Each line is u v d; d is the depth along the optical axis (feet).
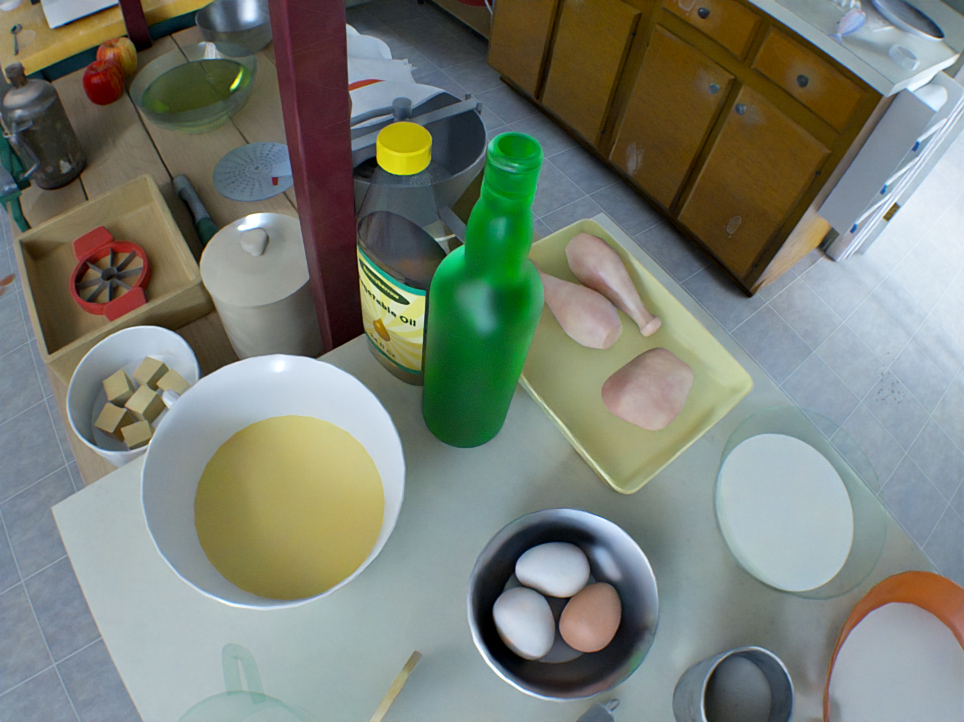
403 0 8.865
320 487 1.413
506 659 1.336
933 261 7.039
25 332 4.960
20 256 2.061
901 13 4.315
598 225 2.081
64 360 1.886
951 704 1.306
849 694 1.331
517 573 1.420
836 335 6.036
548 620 1.323
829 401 5.552
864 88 3.739
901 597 1.485
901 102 3.889
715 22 4.444
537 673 1.331
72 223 2.249
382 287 1.430
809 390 5.595
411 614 1.421
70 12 2.945
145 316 2.020
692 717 1.214
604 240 1.950
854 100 3.806
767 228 5.117
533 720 1.308
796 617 1.493
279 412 1.485
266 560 1.302
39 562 3.907
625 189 6.824
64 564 3.940
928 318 6.413
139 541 1.420
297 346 2.000
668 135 5.550
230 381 1.342
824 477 1.635
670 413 1.695
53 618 3.706
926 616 1.463
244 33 3.009
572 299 1.794
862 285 6.531
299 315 1.884
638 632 1.348
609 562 1.487
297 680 1.299
